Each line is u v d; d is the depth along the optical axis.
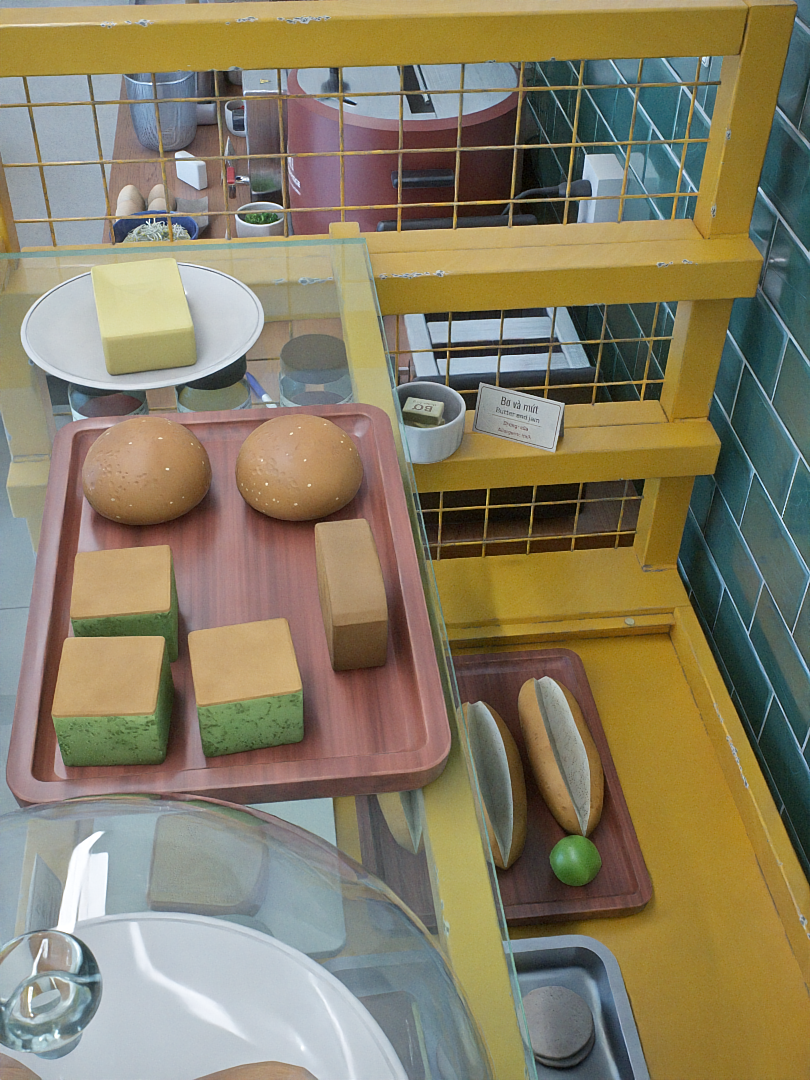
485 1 0.985
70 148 2.722
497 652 1.339
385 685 0.642
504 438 1.222
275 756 0.606
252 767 0.589
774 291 1.148
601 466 1.224
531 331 1.399
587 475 1.230
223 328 0.904
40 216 2.816
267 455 0.717
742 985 1.054
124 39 0.947
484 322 1.412
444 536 1.448
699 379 1.219
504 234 1.117
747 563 1.260
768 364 1.173
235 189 2.023
